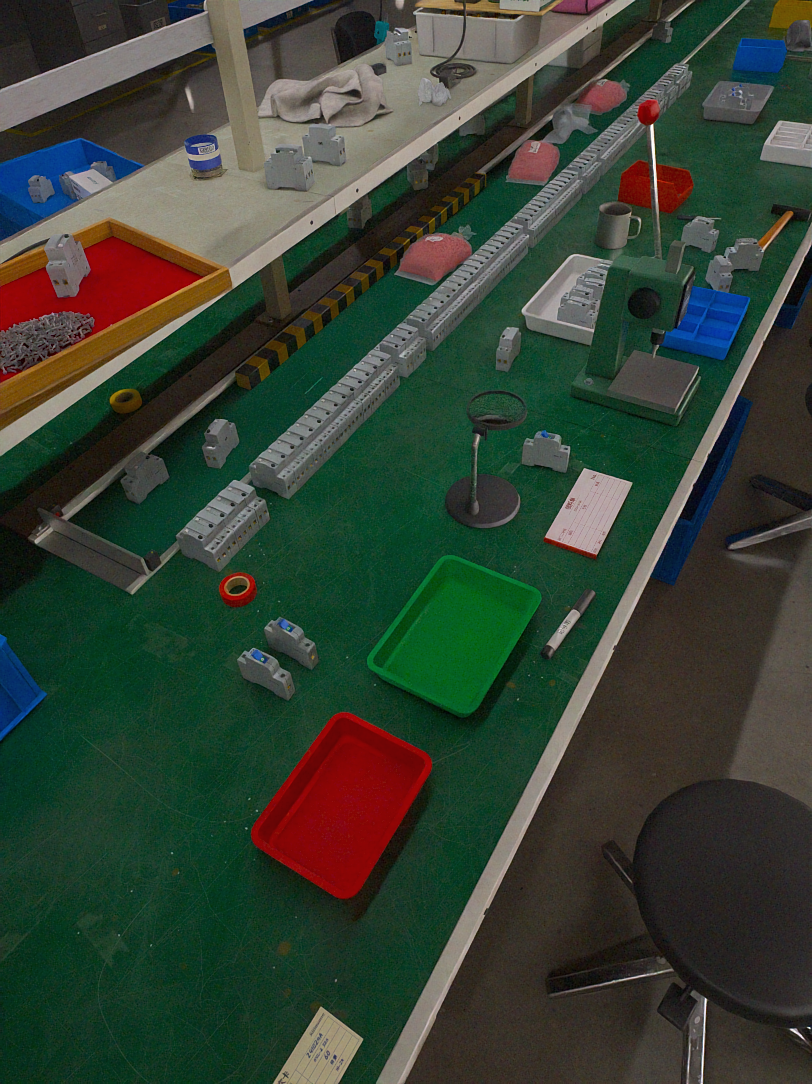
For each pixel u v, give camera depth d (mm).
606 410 1478
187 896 896
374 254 1939
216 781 993
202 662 1122
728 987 1026
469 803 956
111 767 1014
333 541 1276
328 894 890
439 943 848
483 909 869
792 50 2912
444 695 1059
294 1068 775
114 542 1300
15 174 2656
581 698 1048
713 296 1692
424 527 1288
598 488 1320
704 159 2266
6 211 2528
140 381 1624
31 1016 819
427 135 1604
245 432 1487
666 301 1320
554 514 1293
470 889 886
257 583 1221
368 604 1181
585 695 1051
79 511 1357
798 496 2208
